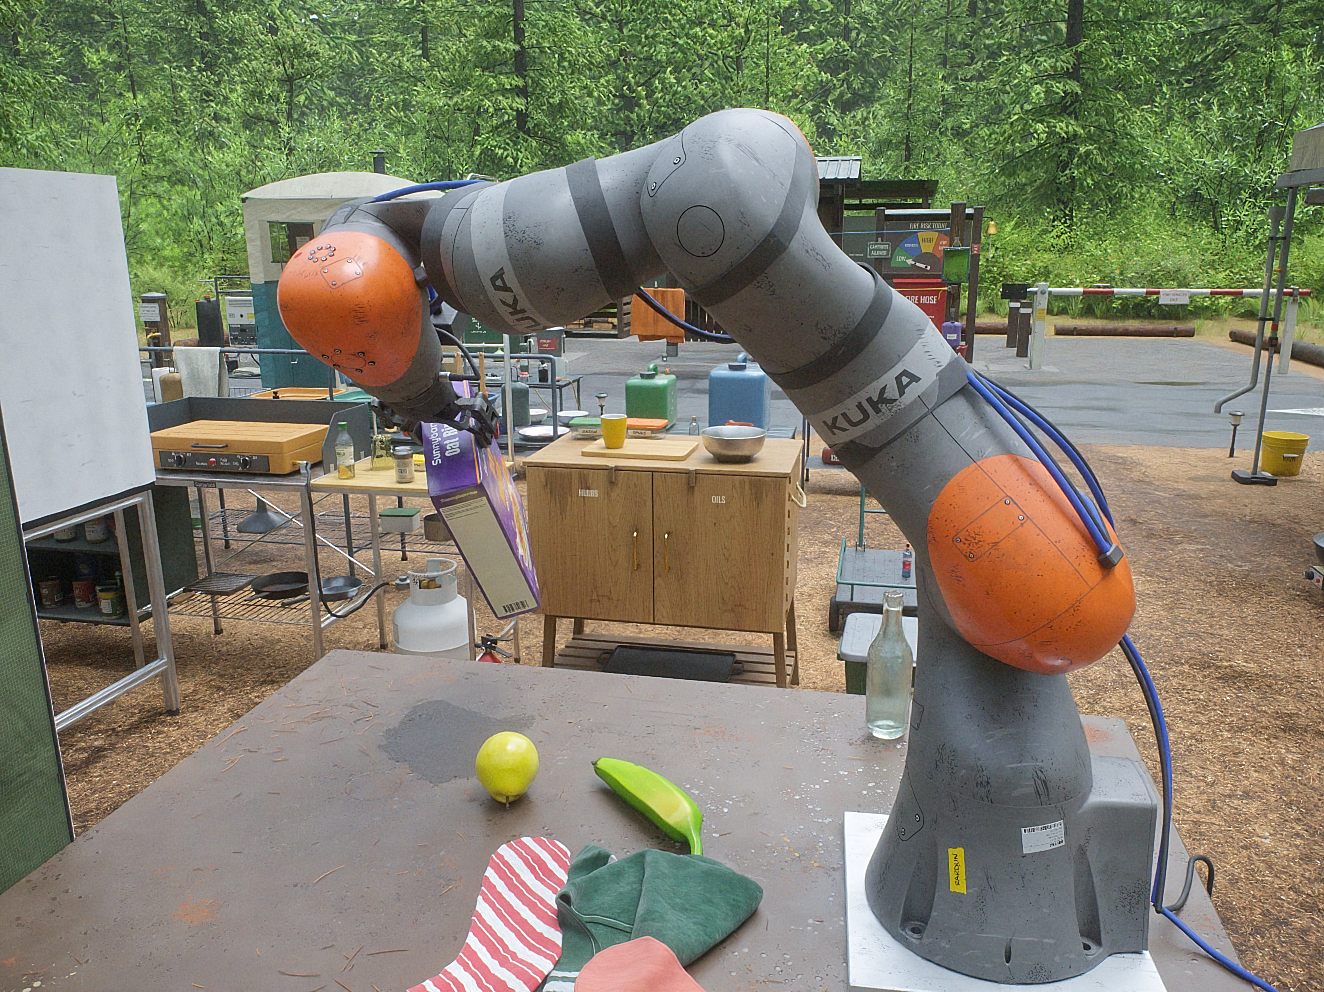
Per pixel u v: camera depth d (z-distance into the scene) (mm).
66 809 1252
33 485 2883
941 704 938
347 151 21947
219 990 906
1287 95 19018
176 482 3584
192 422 3890
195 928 987
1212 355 14045
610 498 3228
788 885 1048
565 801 1207
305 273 897
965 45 30403
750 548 3167
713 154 730
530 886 1039
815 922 991
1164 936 969
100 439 3111
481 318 887
